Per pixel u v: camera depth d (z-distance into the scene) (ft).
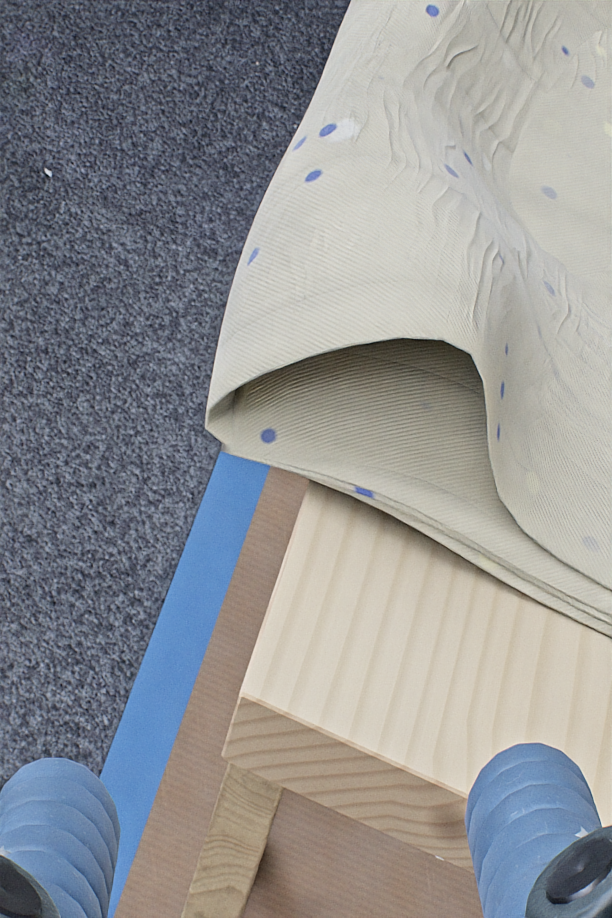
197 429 6.668
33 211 7.058
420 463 3.053
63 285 6.890
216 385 3.046
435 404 3.128
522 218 3.455
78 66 7.554
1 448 6.419
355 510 3.042
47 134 7.300
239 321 3.093
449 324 2.939
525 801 0.841
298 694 2.823
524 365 3.150
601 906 0.741
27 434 6.478
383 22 3.465
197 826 5.799
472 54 3.537
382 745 2.809
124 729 5.926
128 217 7.156
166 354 6.825
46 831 0.826
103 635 6.105
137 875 5.658
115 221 7.128
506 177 3.505
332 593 2.941
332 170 3.184
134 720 5.952
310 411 3.087
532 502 3.073
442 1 3.514
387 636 2.920
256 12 7.998
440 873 5.909
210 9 7.939
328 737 2.802
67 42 7.618
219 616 6.250
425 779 2.798
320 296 3.017
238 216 7.296
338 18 8.104
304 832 5.877
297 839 5.857
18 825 0.836
